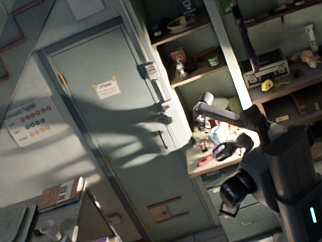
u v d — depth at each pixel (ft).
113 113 9.832
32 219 9.062
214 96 11.493
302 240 6.784
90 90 9.542
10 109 9.742
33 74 9.329
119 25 8.820
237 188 6.688
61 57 9.144
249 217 10.114
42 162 10.473
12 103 9.668
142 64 9.271
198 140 10.371
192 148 10.182
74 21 8.765
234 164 9.358
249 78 11.346
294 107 11.947
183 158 10.443
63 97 9.585
